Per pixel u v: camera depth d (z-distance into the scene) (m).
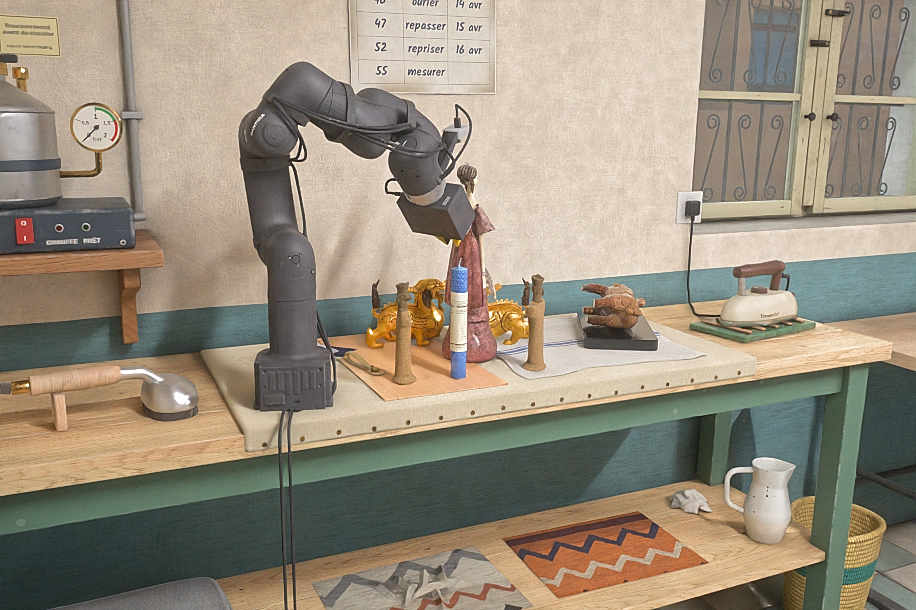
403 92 1.803
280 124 1.278
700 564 1.906
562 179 2.019
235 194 1.703
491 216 1.958
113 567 1.752
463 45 1.839
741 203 2.489
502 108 1.914
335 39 1.724
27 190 1.337
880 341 1.866
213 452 1.257
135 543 1.762
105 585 1.753
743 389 1.759
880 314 2.599
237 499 1.837
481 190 1.933
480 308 1.611
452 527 2.088
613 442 2.251
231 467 1.323
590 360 1.646
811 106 2.533
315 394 1.344
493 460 2.099
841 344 1.836
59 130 1.545
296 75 1.280
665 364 1.626
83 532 1.712
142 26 1.567
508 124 1.928
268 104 1.278
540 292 1.543
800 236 2.387
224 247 1.715
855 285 2.524
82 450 1.205
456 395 1.428
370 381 1.491
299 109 1.270
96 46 1.542
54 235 1.339
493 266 1.988
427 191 1.420
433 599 1.750
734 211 2.484
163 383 1.343
